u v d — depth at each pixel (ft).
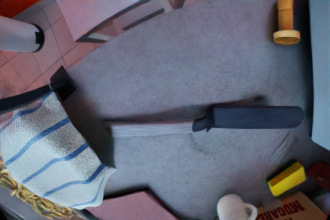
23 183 0.690
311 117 0.773
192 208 1.048
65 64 3.687
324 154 0.896
